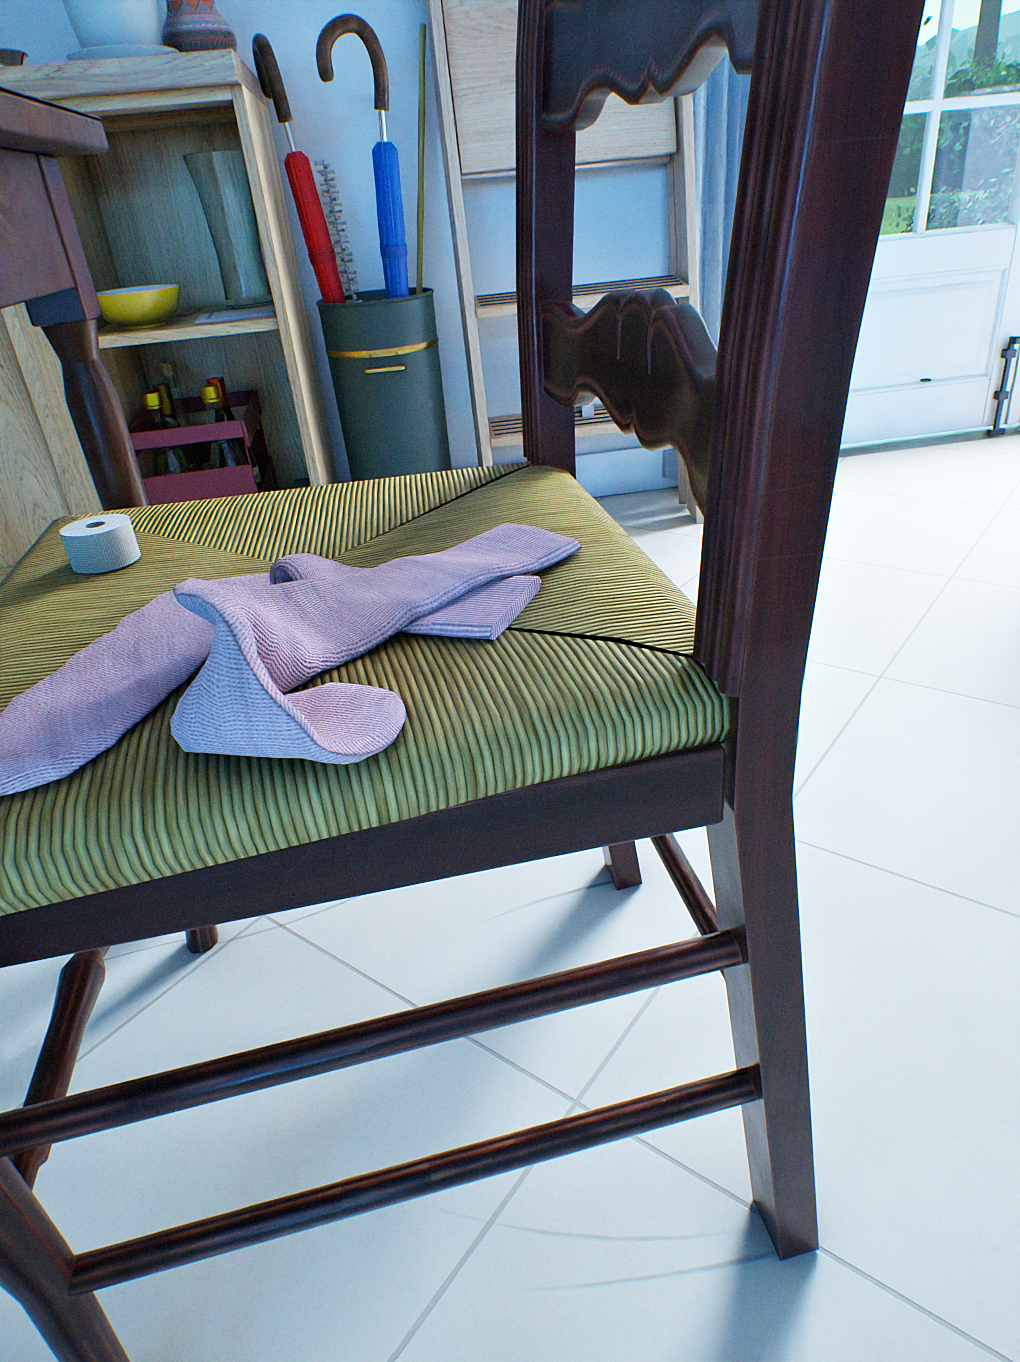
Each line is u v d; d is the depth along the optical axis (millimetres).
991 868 904
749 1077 523
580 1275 600
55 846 325
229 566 561
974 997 769
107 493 759
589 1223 629
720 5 348
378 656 426
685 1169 658
